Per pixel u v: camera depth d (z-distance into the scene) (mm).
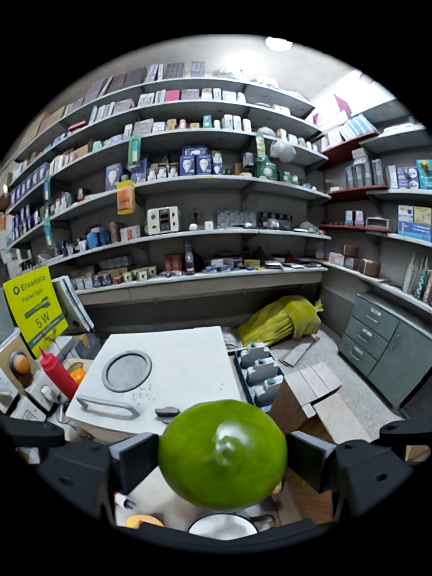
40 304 320
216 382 225
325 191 1350
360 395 733
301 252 1624
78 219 990
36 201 608
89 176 836
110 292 1051
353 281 1265
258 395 269
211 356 284
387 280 779
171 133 677
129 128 551
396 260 716
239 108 652
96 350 666
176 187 1042
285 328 1345
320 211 1455
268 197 1319
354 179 745
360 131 380
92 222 1057
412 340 448
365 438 51
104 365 233
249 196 1290
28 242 775
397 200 527
